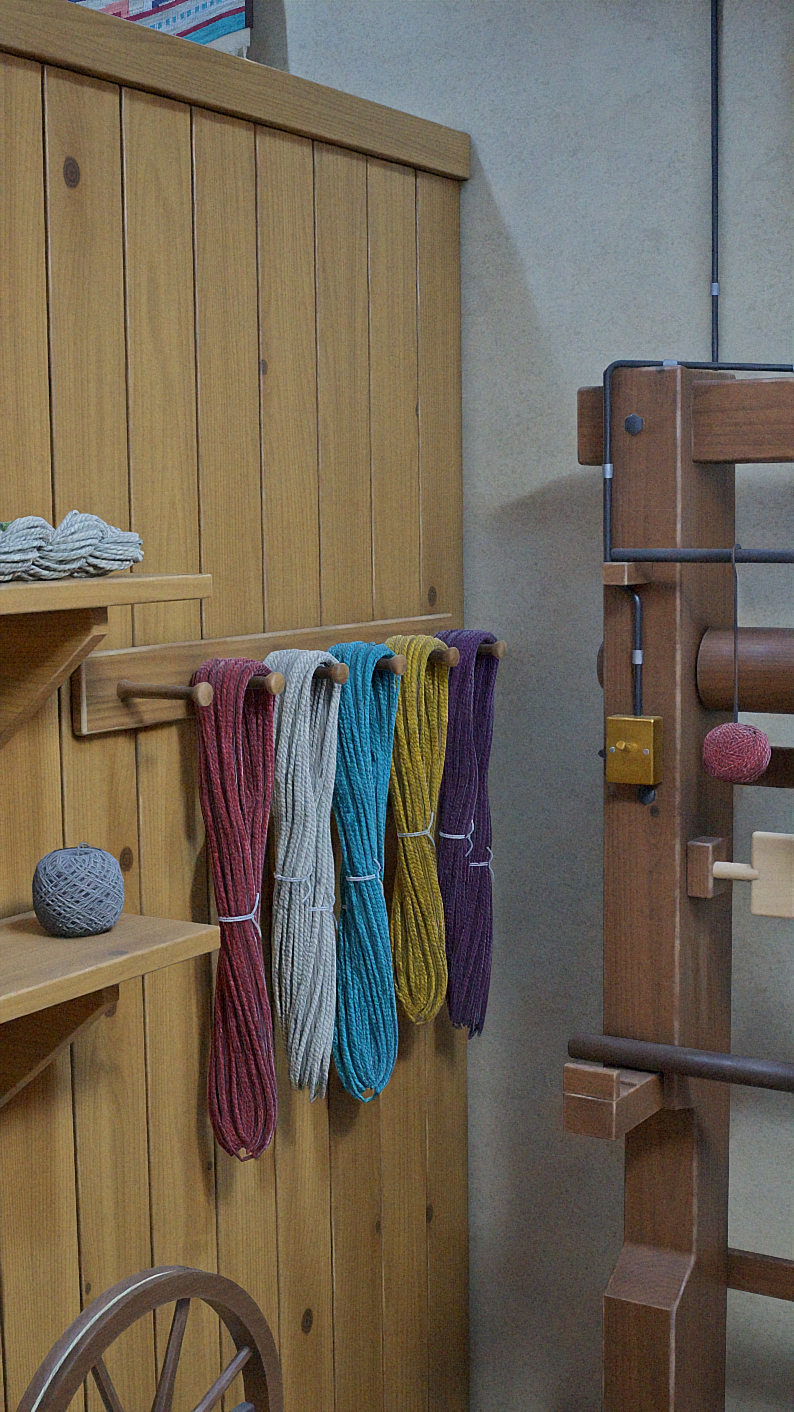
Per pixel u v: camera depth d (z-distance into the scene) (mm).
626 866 1967
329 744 2014
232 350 1975
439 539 2367
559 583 2355
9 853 1718
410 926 2219
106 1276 1865
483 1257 2517
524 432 2360
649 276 2248
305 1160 2168
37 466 1726
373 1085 2134
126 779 1858
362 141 2144
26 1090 1752
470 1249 2527
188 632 1933
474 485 2407
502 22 2319
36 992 1463
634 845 1960
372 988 2118
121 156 1811
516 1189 2478
